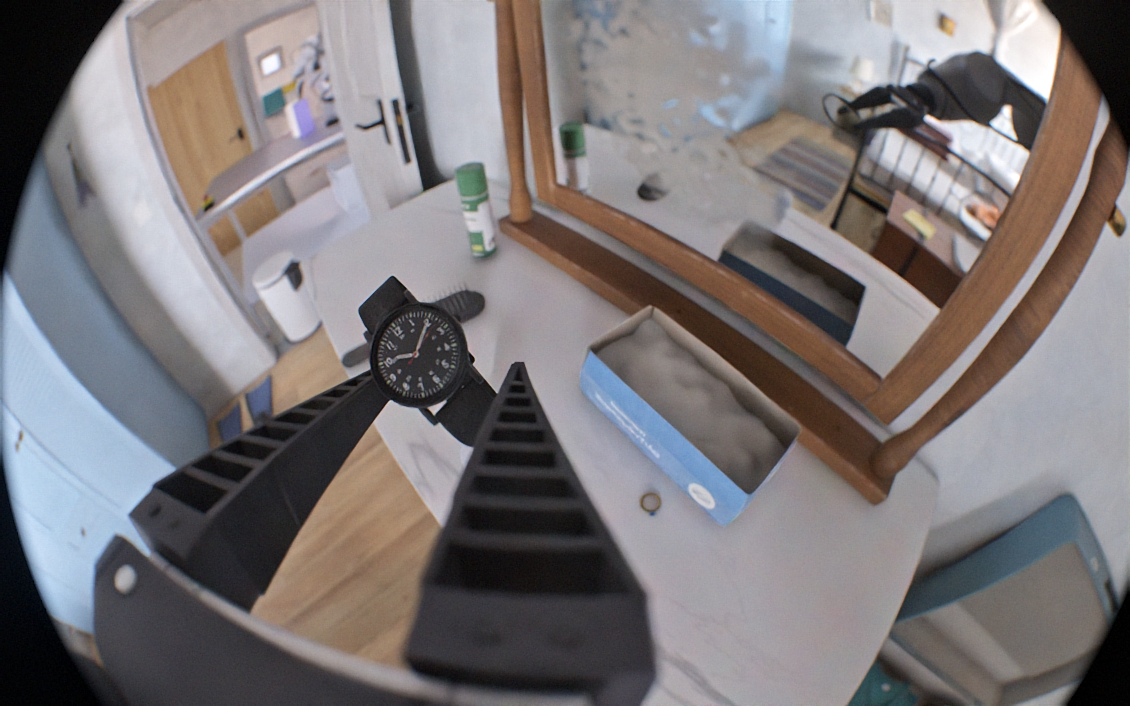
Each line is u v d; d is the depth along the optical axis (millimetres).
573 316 526
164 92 851
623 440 413
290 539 68
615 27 278
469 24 515
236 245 2376
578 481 73
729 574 319
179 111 1109
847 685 219
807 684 232
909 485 356
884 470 325
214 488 53
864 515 341
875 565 301
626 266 547
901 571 289
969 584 269
